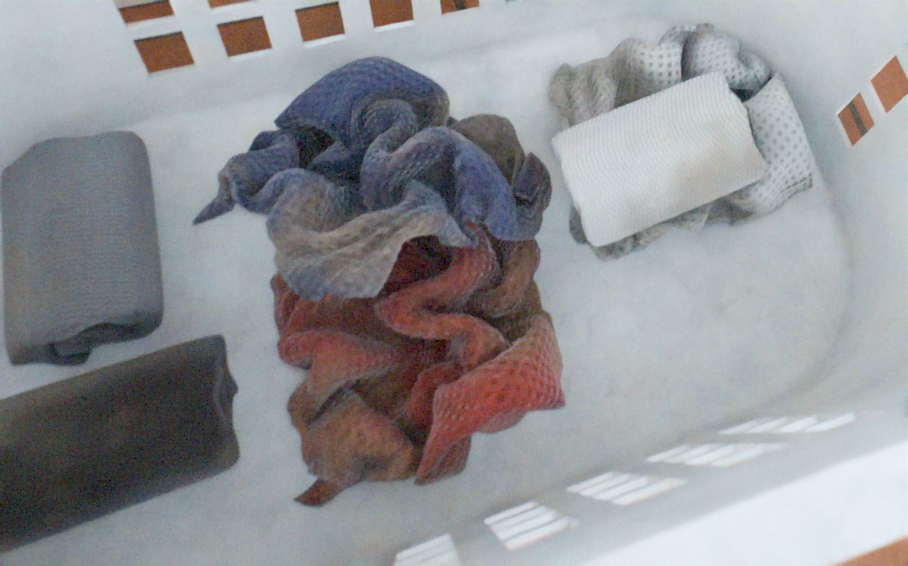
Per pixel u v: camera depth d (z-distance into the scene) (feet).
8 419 1.389
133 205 1.556
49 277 1.470
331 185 1.561
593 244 1.567
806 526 0.839
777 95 1.805
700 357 1.719
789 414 1.474
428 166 1.624
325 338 1.534
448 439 1.458
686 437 1.646
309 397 1.529
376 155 1.572
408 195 1.531
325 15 1.941
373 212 1.492
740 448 1.288
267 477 1.545
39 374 1.572
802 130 1.754
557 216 1.800
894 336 1.581
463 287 1.593
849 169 1.831
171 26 1.626
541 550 0.946
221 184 1.562
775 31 1.945
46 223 1.504
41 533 1.386
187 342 1.511
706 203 1.729
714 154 1.562
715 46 1.911
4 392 1.556
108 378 1.435
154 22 1.611
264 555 1.500
